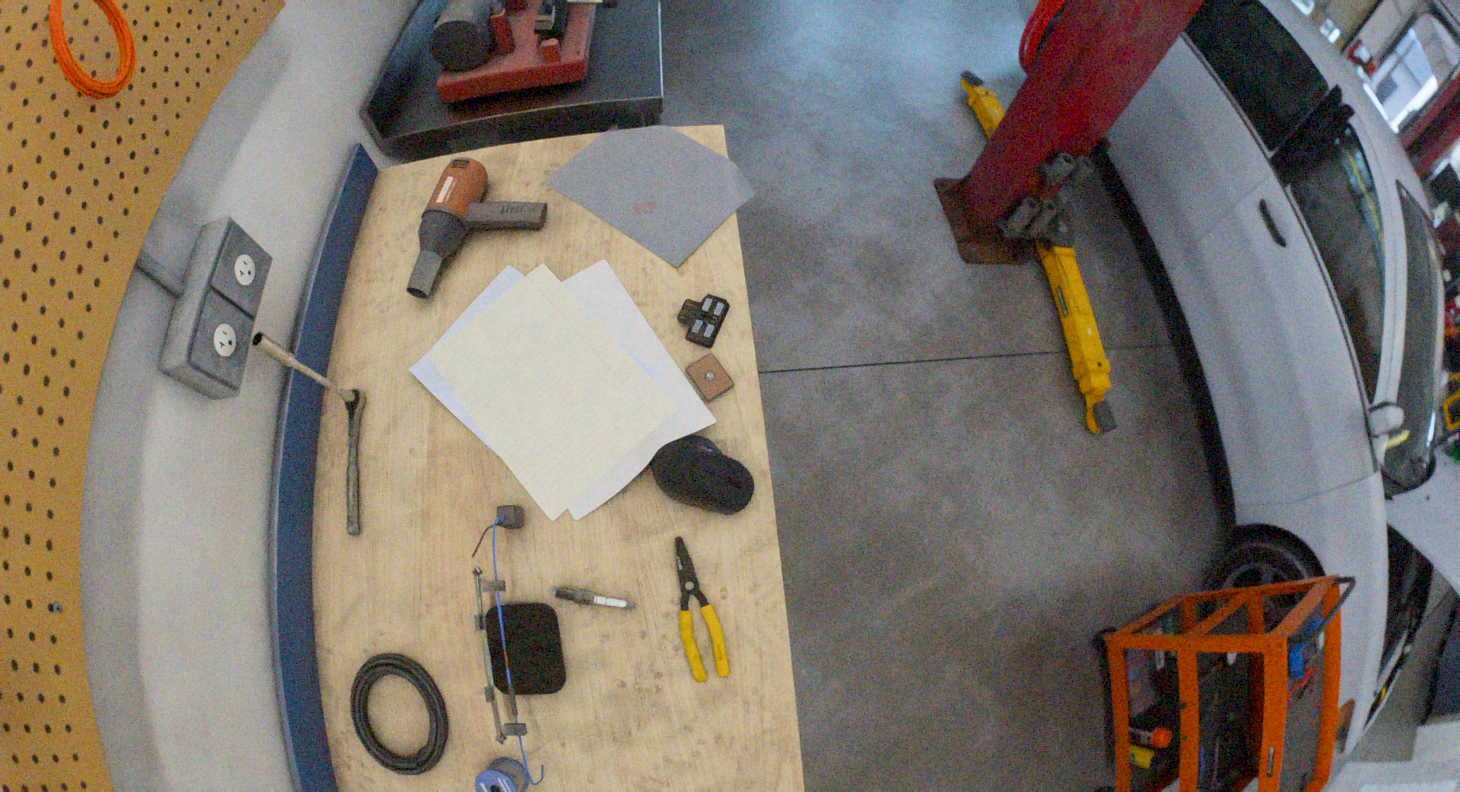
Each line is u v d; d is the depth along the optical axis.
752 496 0.618
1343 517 0.781
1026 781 1.210
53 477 0.152
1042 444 1.613
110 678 0.171
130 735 0.165
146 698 0.208
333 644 0.509
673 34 2.235
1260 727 0.792
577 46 0.775
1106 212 2.037
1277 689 0.581
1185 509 1.552
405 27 0.787
